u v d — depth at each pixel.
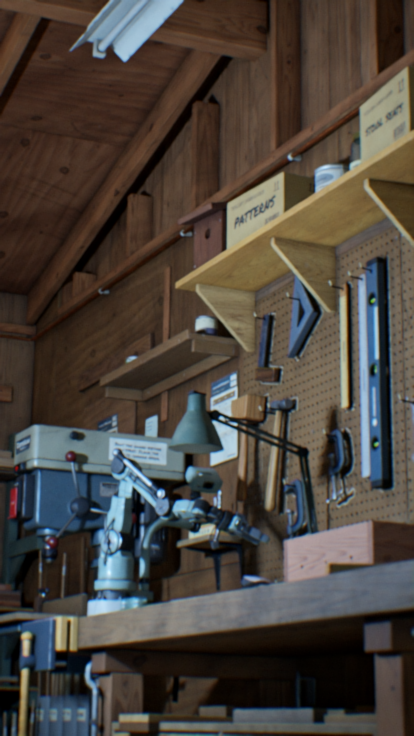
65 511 4.716
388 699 2.557
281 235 4.083
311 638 3.210
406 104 3.477
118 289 5.811
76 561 5.825
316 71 4.687
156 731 3.430
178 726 3.340
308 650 3.641
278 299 4.451
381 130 3.593
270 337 4.465
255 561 4.353
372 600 2.555
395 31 4.198
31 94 5.485
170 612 3.334
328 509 3.997
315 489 4.079
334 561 3.266
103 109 5.594
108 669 3.742
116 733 3.669
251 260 4.304
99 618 3.732
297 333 4.249
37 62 5.326
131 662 3.770
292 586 2.826
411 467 3.648
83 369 6.062
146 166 5.940
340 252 4.134
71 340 6.254
